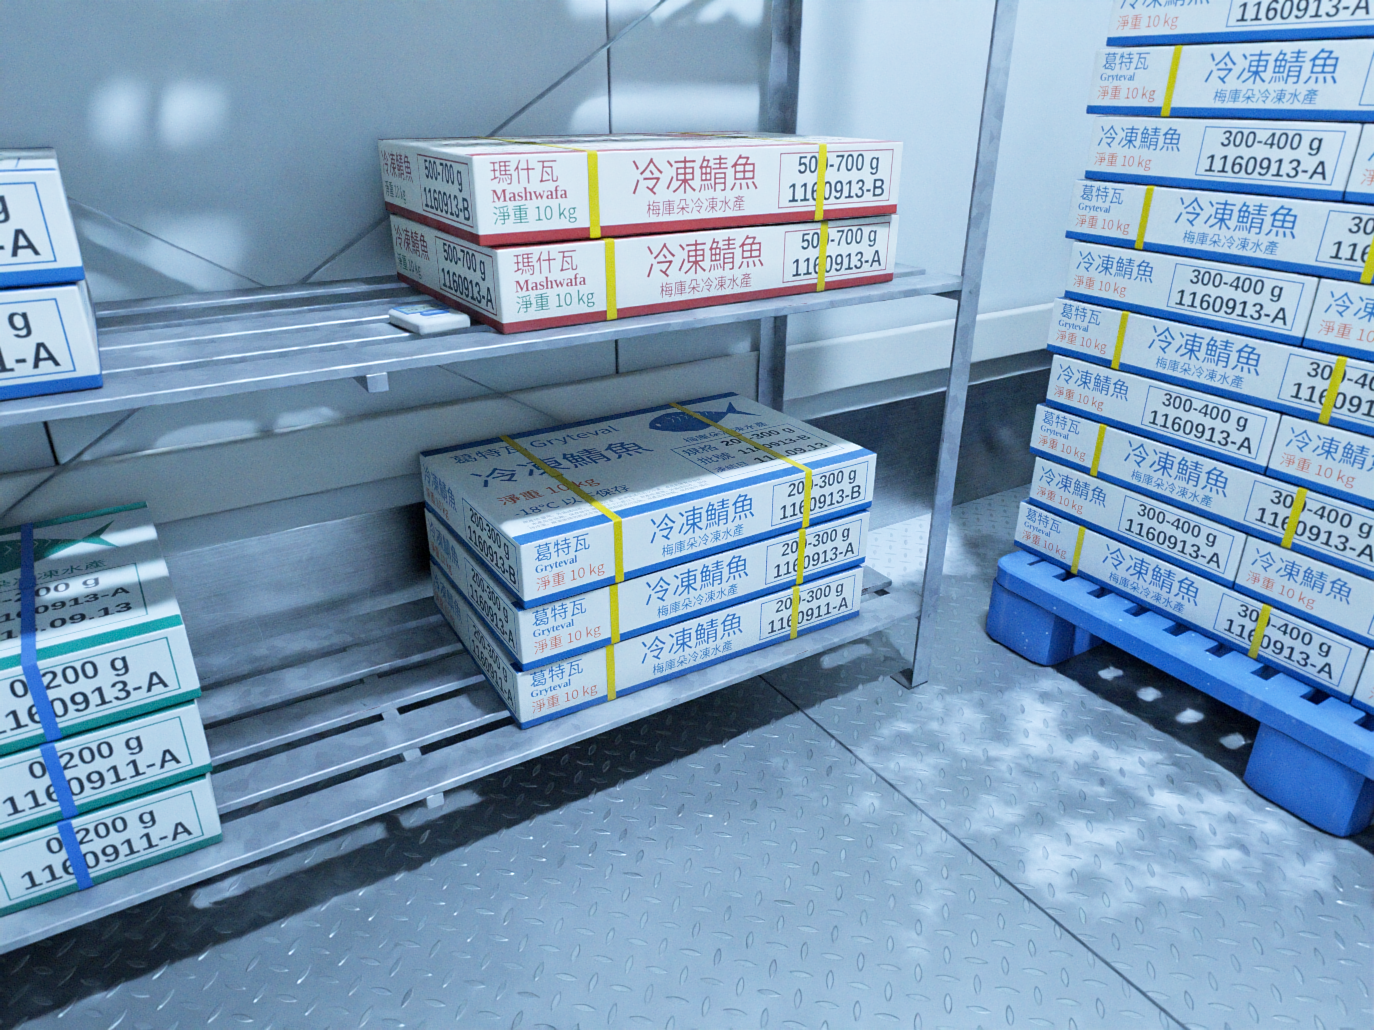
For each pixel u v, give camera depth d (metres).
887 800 1.306
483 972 1.050
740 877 1.178
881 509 2.093
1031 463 2.328
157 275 1.198
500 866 1.193
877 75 1.675
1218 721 1.471
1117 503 1.496
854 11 1.603
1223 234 1.266
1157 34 1.282
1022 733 1.442
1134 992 1.029
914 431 2.058
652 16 1.419
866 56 1.648
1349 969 1.056
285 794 1.314
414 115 1.292
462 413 1.450
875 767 1.369
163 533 1.313
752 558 1.305
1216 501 1.355
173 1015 1.001
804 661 1.622
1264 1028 0.990
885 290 1.216
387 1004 1.013
